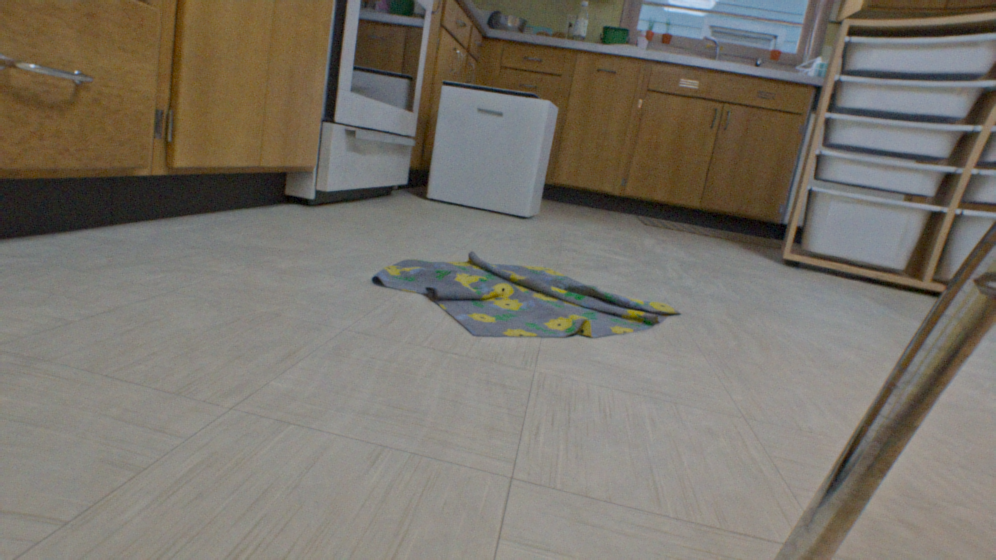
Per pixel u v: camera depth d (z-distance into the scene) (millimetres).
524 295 932
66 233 902
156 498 344
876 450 290
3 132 691
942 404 790
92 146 814
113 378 477
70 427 399
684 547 383
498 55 3432
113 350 528
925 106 1939
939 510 496
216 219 1214
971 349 274
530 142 2201
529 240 1690
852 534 432
